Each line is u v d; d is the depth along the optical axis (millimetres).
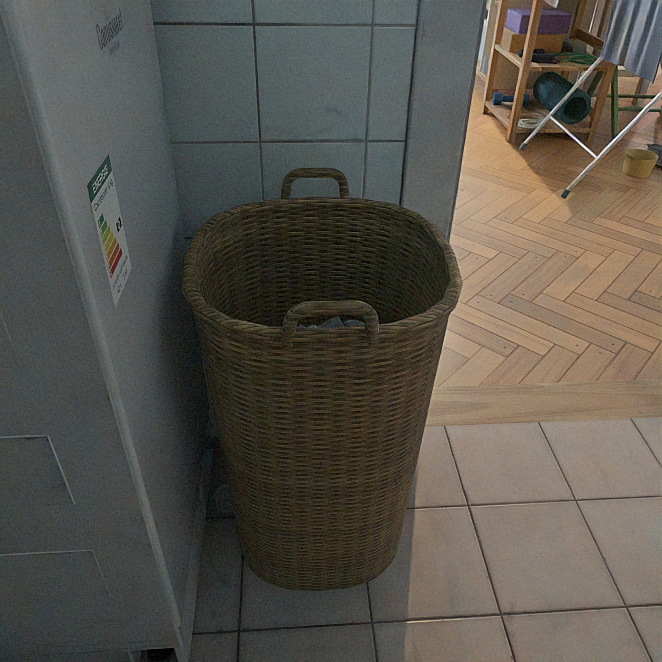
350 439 720
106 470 570
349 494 790
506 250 1831
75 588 686
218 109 810
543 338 1483
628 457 1176
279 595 937
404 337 636
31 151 383
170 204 767
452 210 932
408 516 1057
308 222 874
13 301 449
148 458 614
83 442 545
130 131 579
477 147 2529
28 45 352
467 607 927
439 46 774
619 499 1095
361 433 716
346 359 636
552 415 1265
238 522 913
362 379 658
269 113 818
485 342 1465
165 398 704
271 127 829
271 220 861
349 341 611
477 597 940
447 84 804
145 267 624
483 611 923
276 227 870
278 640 882
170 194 768
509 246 1851
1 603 693
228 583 951
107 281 493
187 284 672
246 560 974
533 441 1204
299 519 819
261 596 935
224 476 1119
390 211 844
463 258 1787
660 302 1620
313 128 834
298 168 841
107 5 514
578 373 1380
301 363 636
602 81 2464
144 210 627
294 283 931
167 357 722
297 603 927
